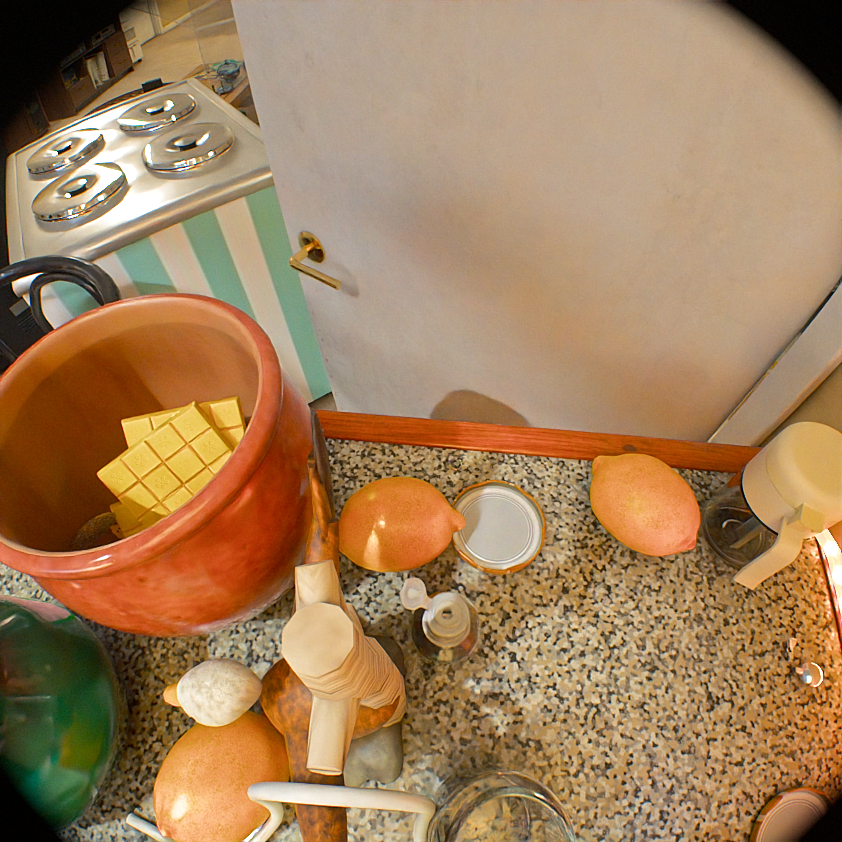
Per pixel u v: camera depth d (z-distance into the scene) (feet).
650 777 1.002
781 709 1.064
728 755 1.017
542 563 1.285
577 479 1.423
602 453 1.458
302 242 2.745
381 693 0.629
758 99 1.099
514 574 1.269
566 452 1.460
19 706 0.719
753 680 1.107
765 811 0.919
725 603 1.216
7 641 0.781
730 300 1.590
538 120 1.517
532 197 1.755
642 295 1.792
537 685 1.120
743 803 0.955
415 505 1.129
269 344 0.816
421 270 2.402
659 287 1.724
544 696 1.107
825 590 1.223
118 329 0.909
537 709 1.091
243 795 0.812
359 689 0.407
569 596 1.236
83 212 3.162
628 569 1.273
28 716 0.723
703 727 1.055
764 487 1.036
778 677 1.107
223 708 0.612
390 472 1.438
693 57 1.118
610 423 2.425
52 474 0.948
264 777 0.857
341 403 4.226
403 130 1.841
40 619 0.869
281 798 0.606
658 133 1.334
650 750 1.034
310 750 0.377
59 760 0.736
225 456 1.017
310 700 0.684
